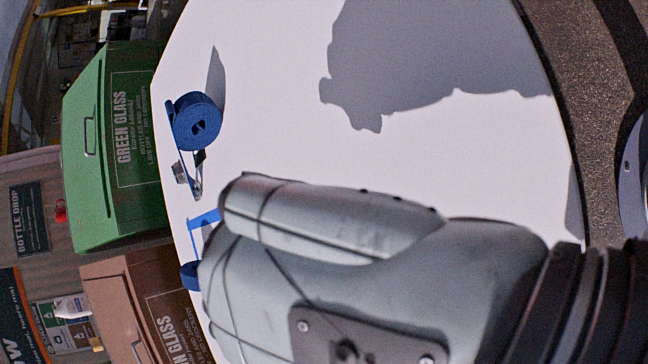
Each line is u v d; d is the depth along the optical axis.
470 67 0.160
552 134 0.131
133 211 0.852
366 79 0.216
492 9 0.140
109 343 0.881
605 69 0.545
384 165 0.217
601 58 0.546
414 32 0.181
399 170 0.208
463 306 0.053
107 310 0.855
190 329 0.866
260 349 0.081
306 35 0.254
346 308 0.066
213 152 0.427
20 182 1.266
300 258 0.077
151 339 0.770
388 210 0.072
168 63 0.577
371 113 0.218
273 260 0.078
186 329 0.857
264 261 0.079
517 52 0.136
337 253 0.072
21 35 2.440
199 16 0.431
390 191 0.216
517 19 0.131
